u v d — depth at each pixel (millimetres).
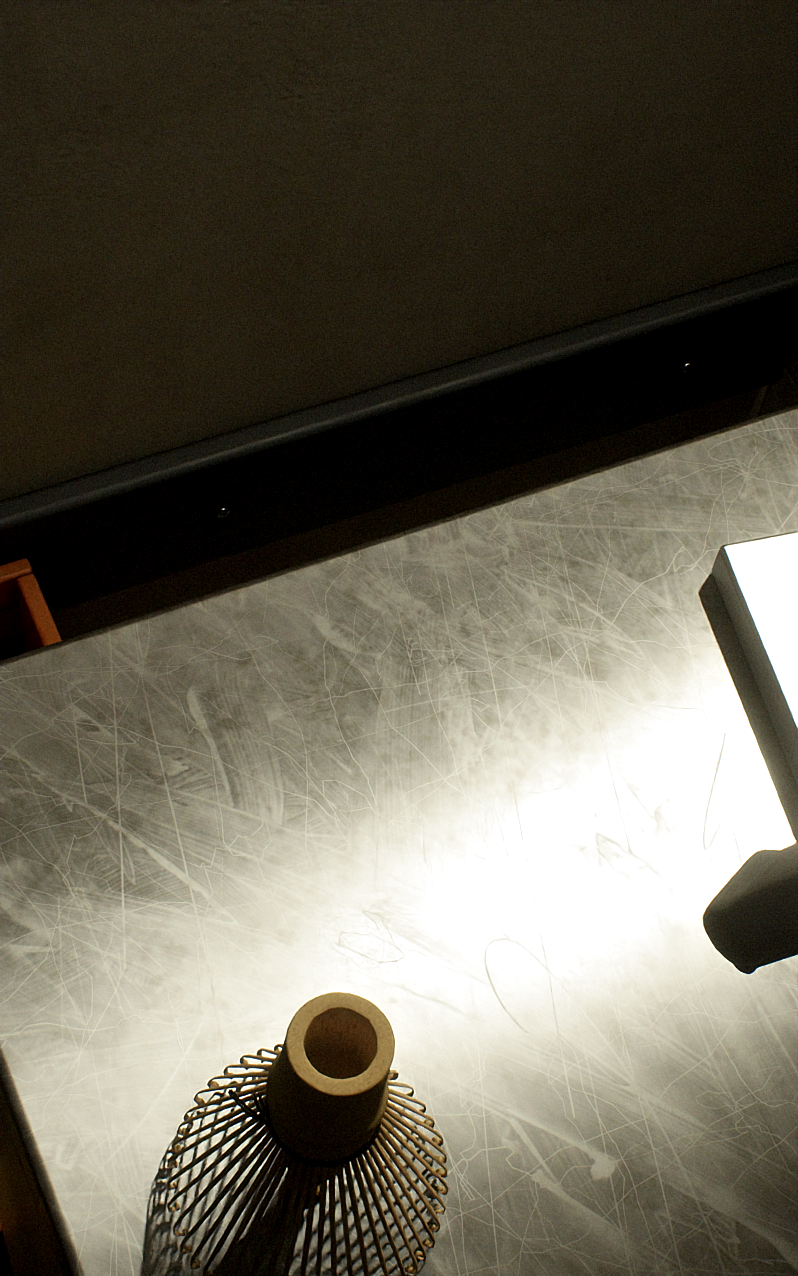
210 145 1205
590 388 1527
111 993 616
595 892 642
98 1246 581
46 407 1337
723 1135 608
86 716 659
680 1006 627
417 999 622
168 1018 614
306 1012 499
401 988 623
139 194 1214
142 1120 599
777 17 1313
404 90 1232
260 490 1464
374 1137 535
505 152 1314
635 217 1423
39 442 1363
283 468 1454
